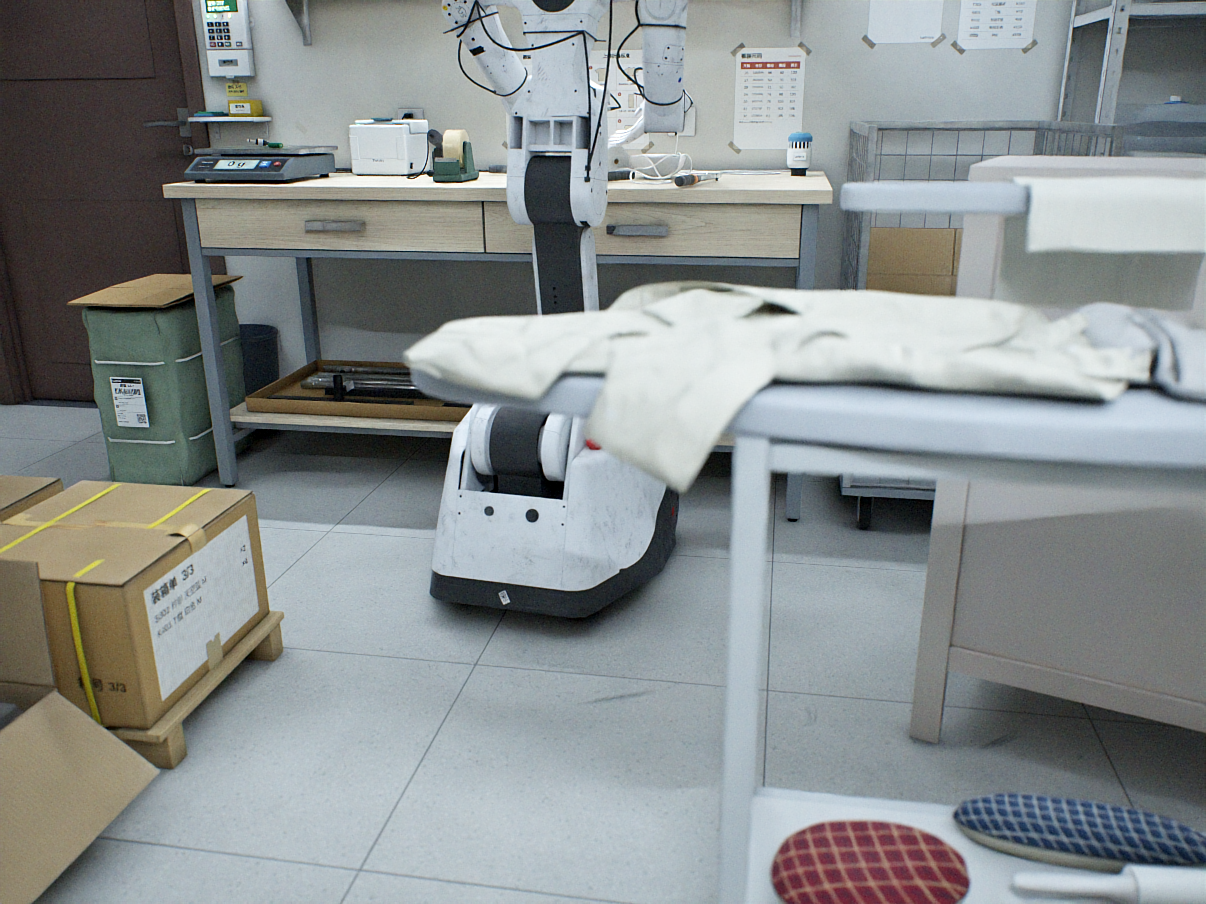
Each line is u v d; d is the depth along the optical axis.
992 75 2.981
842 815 1.293
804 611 2.290
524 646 2.148
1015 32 2.934
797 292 1.116
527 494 2.209
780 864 1.118
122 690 1.703
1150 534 1.546
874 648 2.132
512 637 2.185
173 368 2.913
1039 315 1.100
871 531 2.717
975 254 1.541
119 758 1.592
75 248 3.752
